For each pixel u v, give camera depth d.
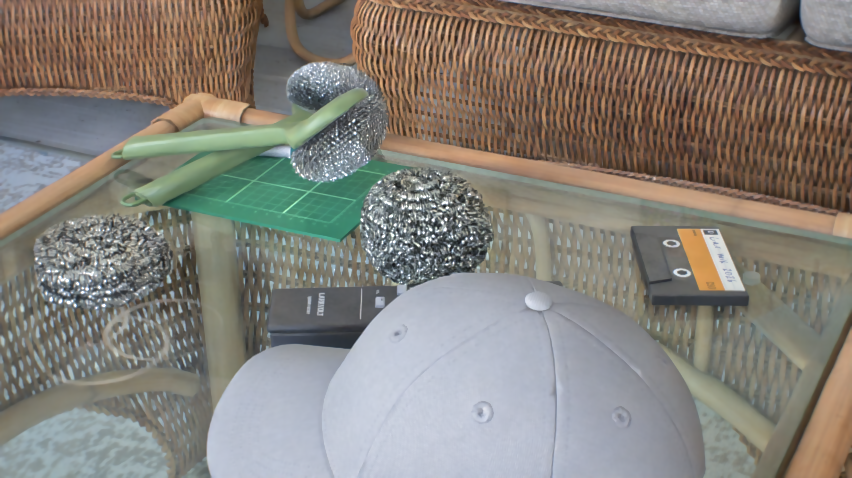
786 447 0.789
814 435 0.777
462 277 0.711
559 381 0.646
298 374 0.765
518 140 1.871
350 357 0.717
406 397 0.663
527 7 1.799
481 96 1.855
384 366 0.679
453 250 0.908
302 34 2.668
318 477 0.715
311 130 1.005
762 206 1.029
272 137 1.055
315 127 1.003
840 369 0.837
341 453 0.700
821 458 0.758
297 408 0.744
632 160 1.802
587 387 0.647
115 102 2.381
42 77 2.097
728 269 0.939
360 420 0.684
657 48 1.714
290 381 0.762
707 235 0.983
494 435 0.640
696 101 1.693
